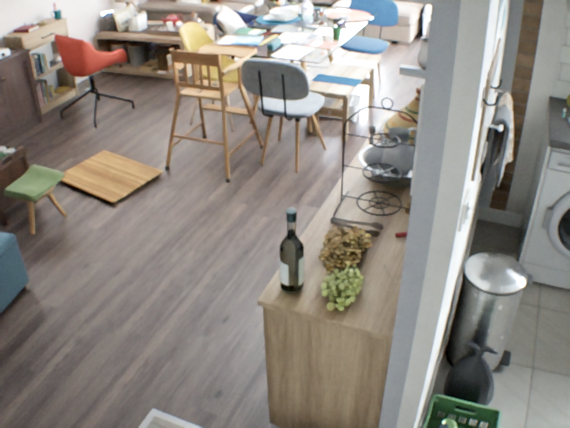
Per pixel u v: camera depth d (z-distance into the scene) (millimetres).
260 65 3646
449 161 1281
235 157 4296
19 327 2781
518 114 3113
